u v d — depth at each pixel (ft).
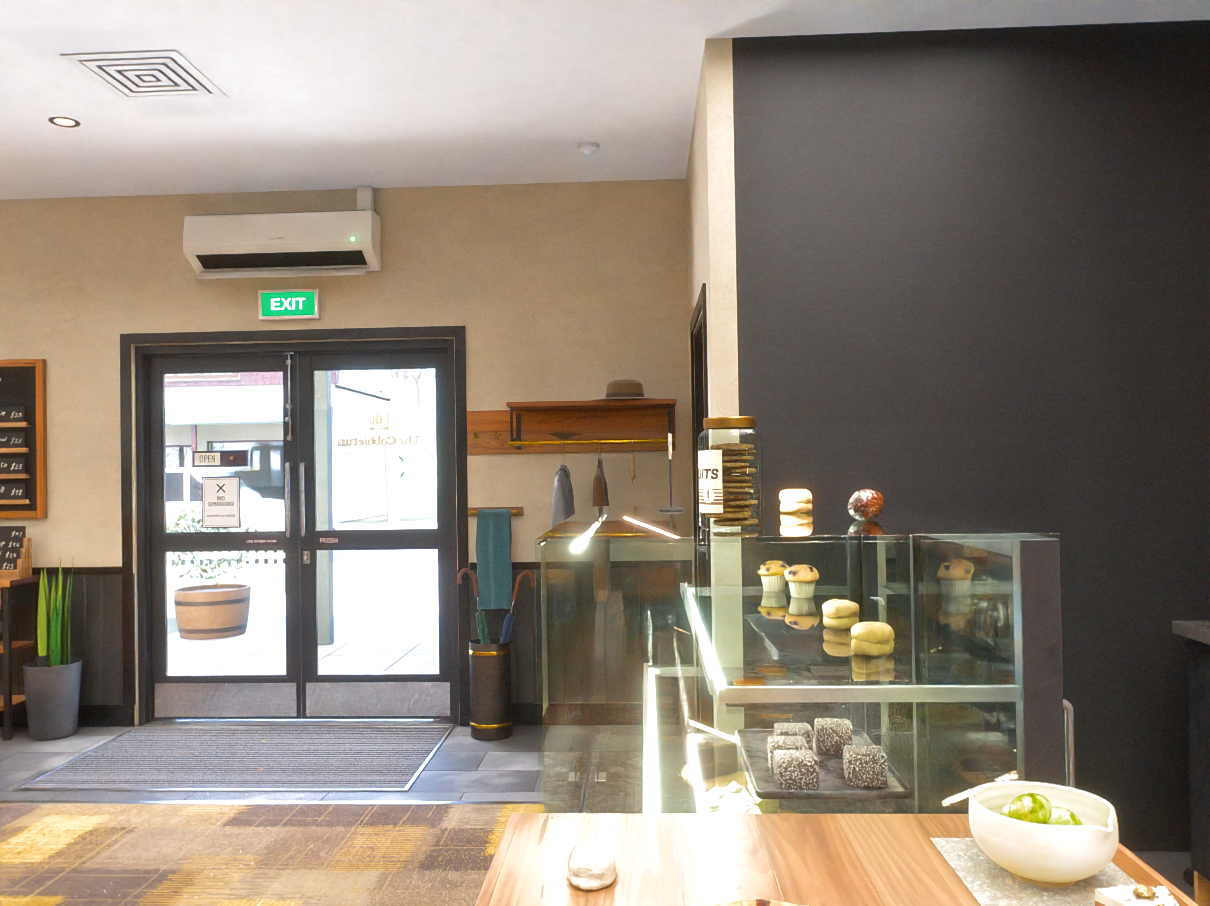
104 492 18.037
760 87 11.801
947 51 11.695
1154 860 11.199
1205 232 11.517
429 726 17.525
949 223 11.667
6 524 18.122
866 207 11.719
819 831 4.248
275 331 17.869
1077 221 11.593
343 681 18.050
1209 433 11.485
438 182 17.566
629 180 17.626
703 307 12.407
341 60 12.301
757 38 11.811
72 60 12.128
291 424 18.162
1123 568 11.514
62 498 18.075
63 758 15.970
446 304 17.764
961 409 11.632
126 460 17.977
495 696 16.632
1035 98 11.636
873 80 11.734
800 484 11.715
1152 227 11.548
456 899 10.471
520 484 17.653
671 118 14.532
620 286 17.609
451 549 17.800
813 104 11.767
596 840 4.186
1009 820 3.589
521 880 3.791
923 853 3.991
